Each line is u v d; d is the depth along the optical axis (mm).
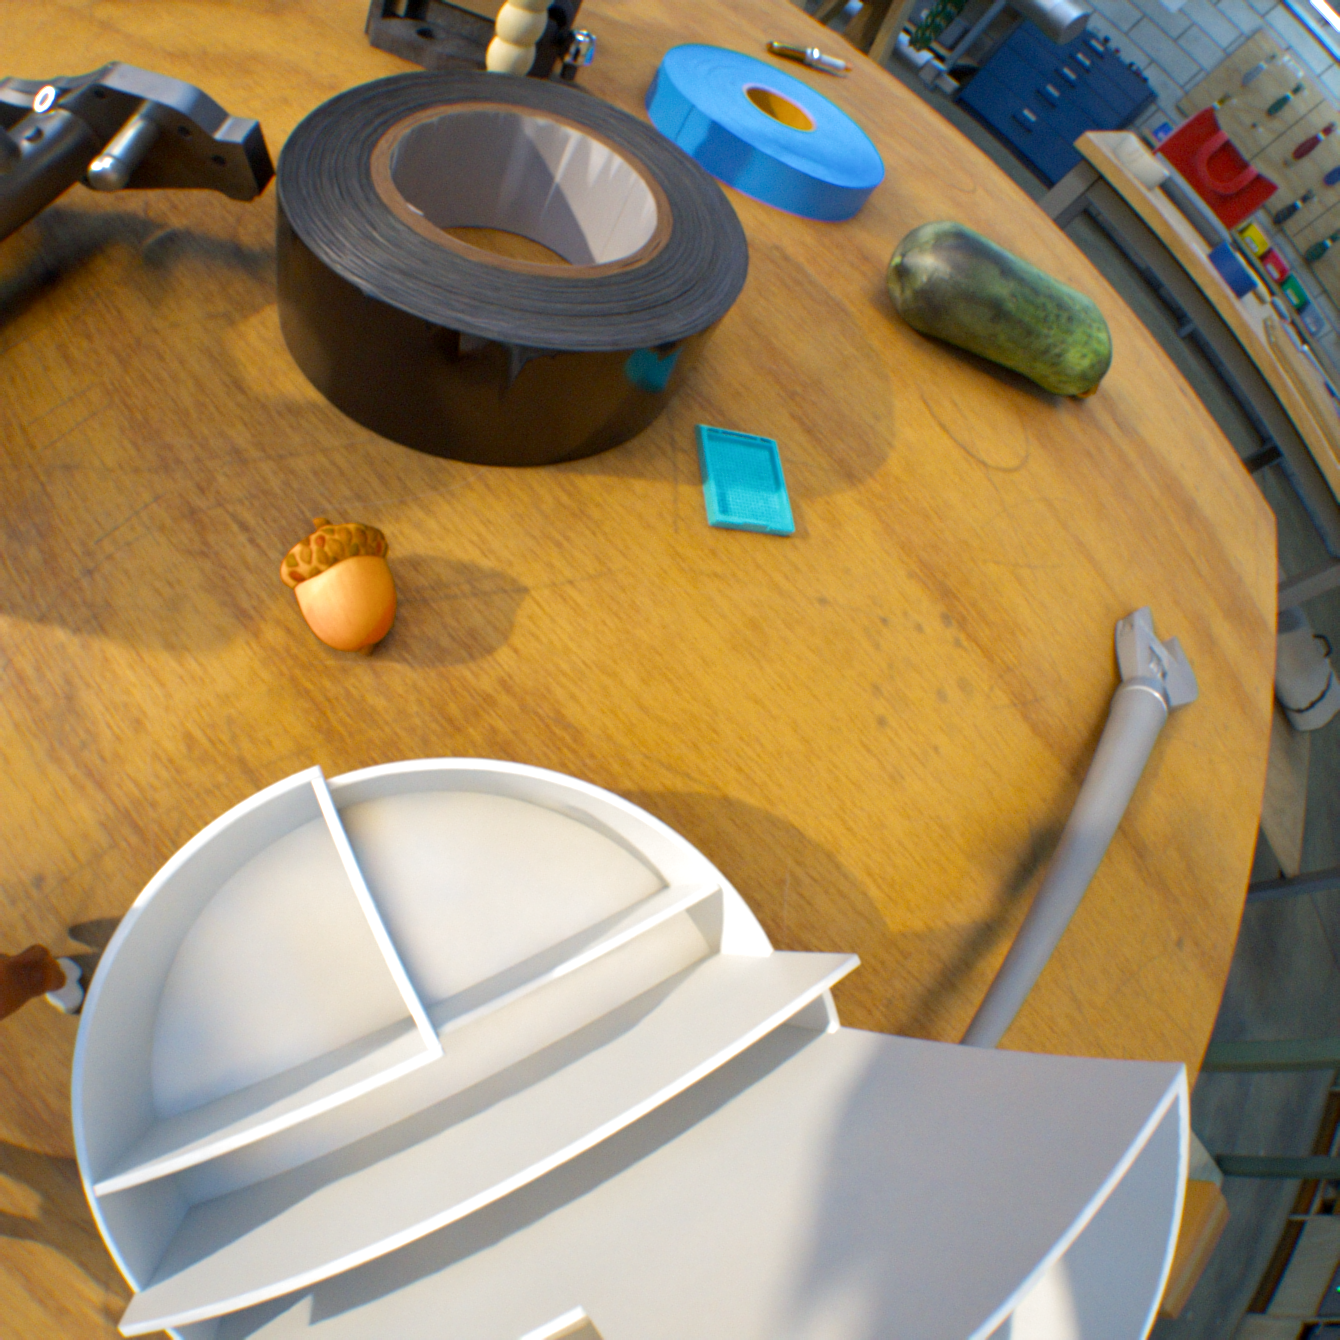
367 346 147
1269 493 3018
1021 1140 69
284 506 160
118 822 124
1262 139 2199
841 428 250
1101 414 363
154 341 157
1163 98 2475
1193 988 245
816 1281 61
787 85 306
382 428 173
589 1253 83
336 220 135
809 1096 106
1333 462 873
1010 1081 82
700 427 215
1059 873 186
